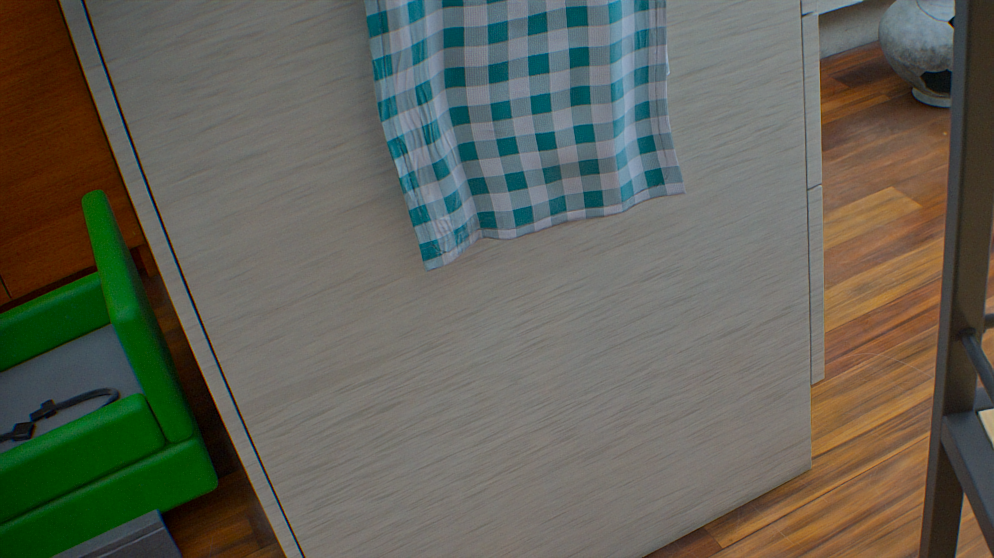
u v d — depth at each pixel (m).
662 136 0.868
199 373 1.531
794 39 0.951
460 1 0.724
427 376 0.931
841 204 1.708
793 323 1.139
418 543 1.022
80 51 0.645
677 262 1.014
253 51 0.711
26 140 1.499
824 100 1.979
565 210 0.858
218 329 0.803
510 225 0.837
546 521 1.098
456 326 0.921
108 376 1.305
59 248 1.613
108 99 0.672
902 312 1.491
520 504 1.067
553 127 0.804
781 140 1.003
